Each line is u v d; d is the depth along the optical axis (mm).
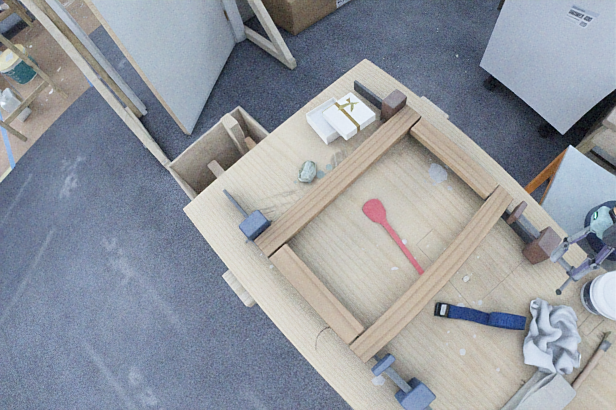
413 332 617
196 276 1504
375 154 695
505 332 579
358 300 657
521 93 1372
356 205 725
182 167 1283
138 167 1761
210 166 1322
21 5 2763
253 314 1409
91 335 1474
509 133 1503
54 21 1124
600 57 954
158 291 1505
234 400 1289
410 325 623
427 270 600
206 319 1430
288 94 1766
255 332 1381
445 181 711
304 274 634
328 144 784
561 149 1424
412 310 580
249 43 1951
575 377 518
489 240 651
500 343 573
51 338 1496
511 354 560
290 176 771
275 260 652
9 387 1430
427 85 1665
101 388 1370
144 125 1858
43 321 1538
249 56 1910
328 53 1829
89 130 1937
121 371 1391
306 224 680
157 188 1694
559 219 774
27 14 2785
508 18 1142
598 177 789
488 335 585
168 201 1657
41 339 1502
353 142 777
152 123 1851
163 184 1696
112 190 1741
